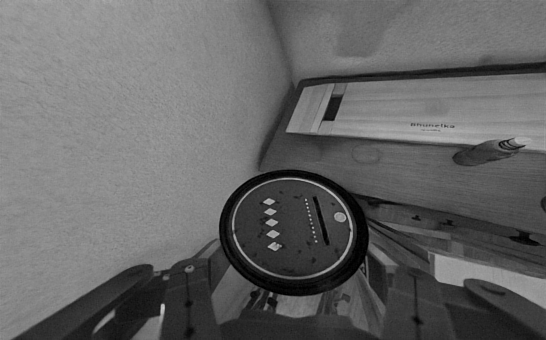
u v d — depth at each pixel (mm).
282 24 361
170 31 199
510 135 273
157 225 261
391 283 64
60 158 153
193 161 285
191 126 262
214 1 234
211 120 293
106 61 160
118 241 218
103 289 56
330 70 452
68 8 133
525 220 244
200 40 233
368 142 366
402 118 344
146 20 176
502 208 257
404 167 324
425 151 321
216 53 262
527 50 293
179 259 327
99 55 155
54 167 151
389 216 929
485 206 265
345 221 95
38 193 147
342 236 91
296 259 88
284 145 442
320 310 700
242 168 429
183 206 296
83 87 152
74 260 184
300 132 428
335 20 325
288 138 445
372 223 628
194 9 215
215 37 252
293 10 327
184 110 244
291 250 90
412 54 352
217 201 378
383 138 346
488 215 260
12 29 116
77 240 181
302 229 95
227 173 379
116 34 160
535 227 239
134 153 204
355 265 80
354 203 94
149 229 251
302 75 500
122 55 168
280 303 963
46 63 131
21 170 136
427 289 52
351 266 81
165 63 204
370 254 77
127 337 55
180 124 245
